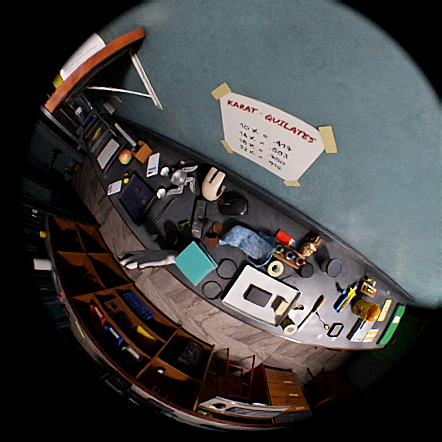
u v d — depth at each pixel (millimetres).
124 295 871
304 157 211
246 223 468
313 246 414
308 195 305
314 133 156
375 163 118
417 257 121
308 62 74
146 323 838
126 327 564
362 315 271
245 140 266
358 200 197
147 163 547
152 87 215
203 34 73
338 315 349
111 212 1400
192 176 519
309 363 798
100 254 986
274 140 219
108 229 1330
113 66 131
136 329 664
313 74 84
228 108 203
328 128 134
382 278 341
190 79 166
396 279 274
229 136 283
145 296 1109
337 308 346
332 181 212
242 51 92
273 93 136
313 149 183
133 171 538
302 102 126
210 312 1106
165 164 540
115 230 1330
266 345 967
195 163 536
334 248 435
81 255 684
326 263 389
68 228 728
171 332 921
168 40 81
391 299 317
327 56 56
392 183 112
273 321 363
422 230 88
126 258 225
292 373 682
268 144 238
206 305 1129
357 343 267
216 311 1111
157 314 980
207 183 428
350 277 396
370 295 337
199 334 1012
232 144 306
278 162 269
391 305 302
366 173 142
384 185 127
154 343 627
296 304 382
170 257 375
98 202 1448
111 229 1332
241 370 806
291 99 131
